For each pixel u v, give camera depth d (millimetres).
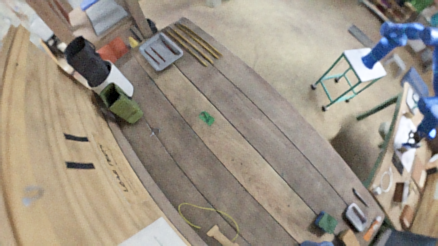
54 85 321
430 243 254
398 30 567
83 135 351
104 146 426
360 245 474
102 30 692
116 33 744
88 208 211
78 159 274
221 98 705
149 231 321
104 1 808
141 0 2274
